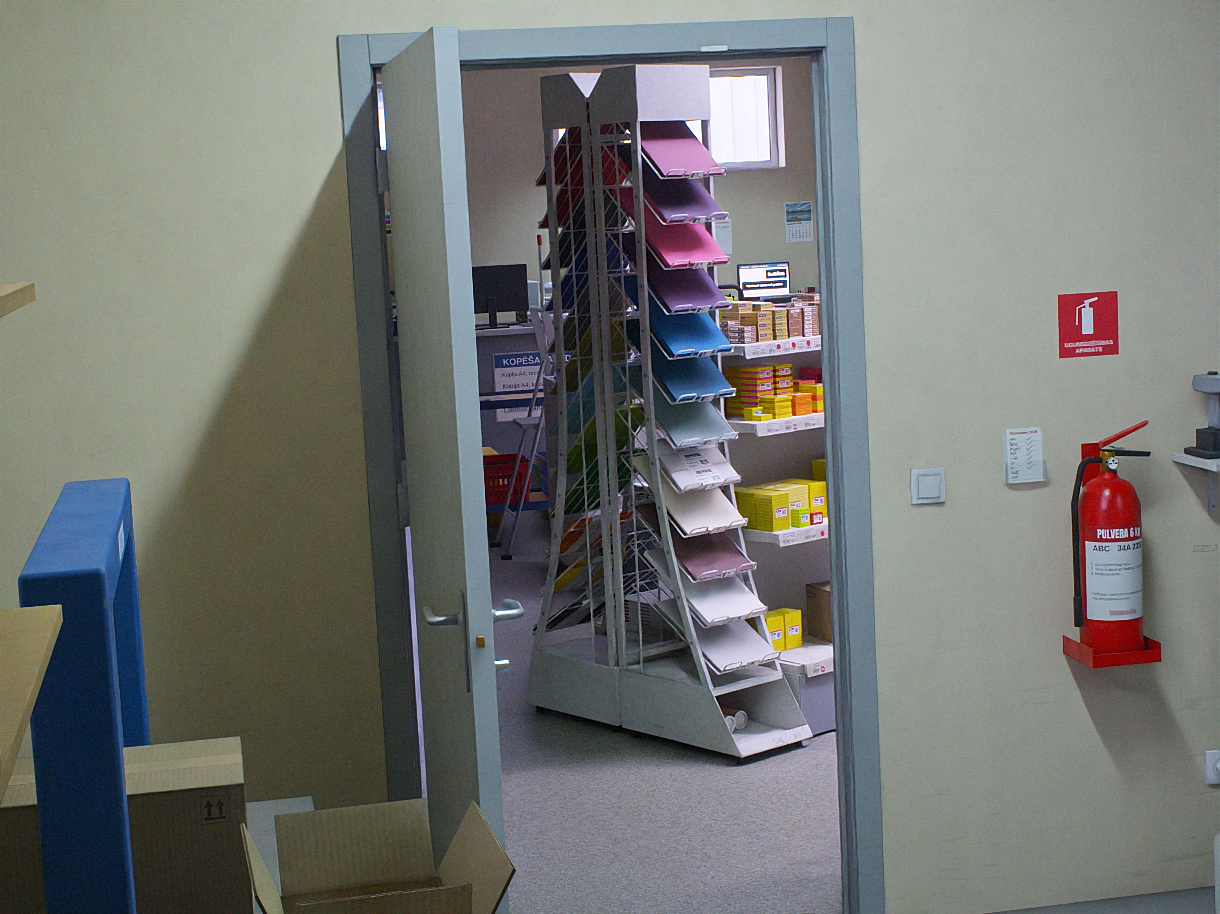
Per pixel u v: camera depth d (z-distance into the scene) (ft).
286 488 14.830
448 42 11.370
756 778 20.279
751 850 18.086
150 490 14.647
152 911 9.047
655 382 21.105
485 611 11.766
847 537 15.641
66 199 14.317
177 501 14.692
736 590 21.583
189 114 14.411
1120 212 15.814
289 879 7.381
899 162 15.434
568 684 22.743
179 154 14.428
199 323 14.583
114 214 14.389
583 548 23.219
